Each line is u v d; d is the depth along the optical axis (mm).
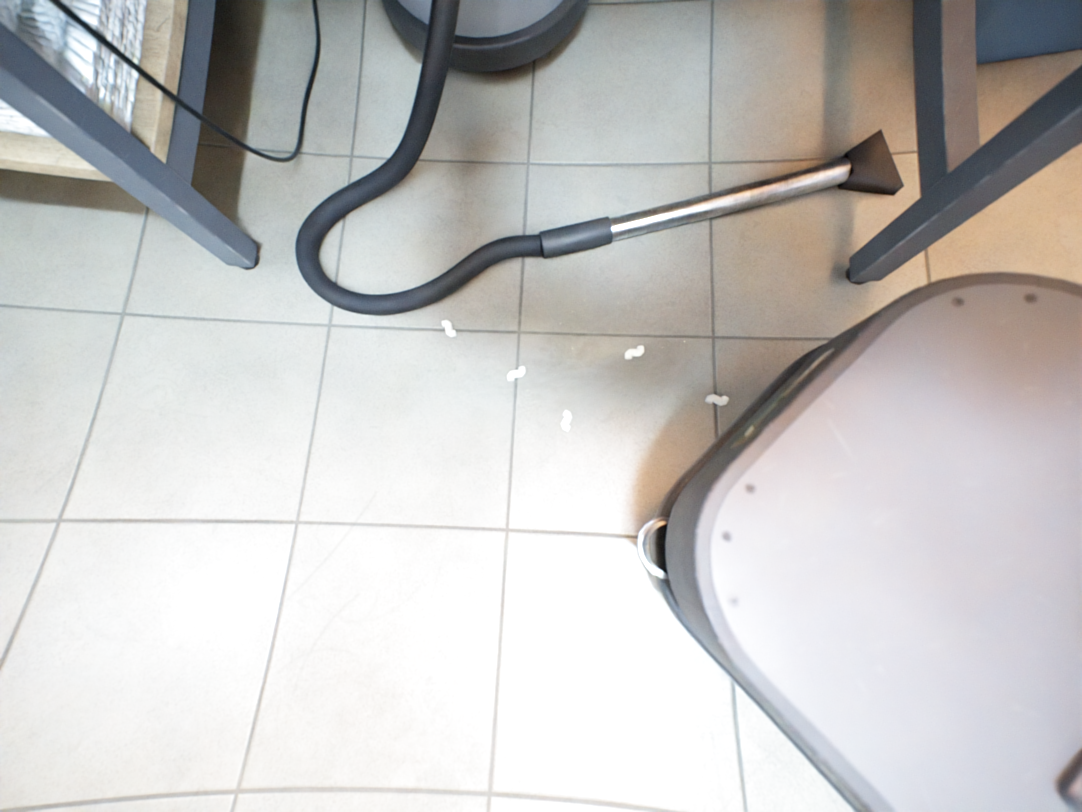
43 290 747
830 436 411
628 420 673
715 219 741
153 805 591
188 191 620
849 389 419
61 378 715
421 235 753
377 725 597
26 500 677
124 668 624
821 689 368
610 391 684
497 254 708
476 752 586
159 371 714
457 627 617
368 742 593
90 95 545
